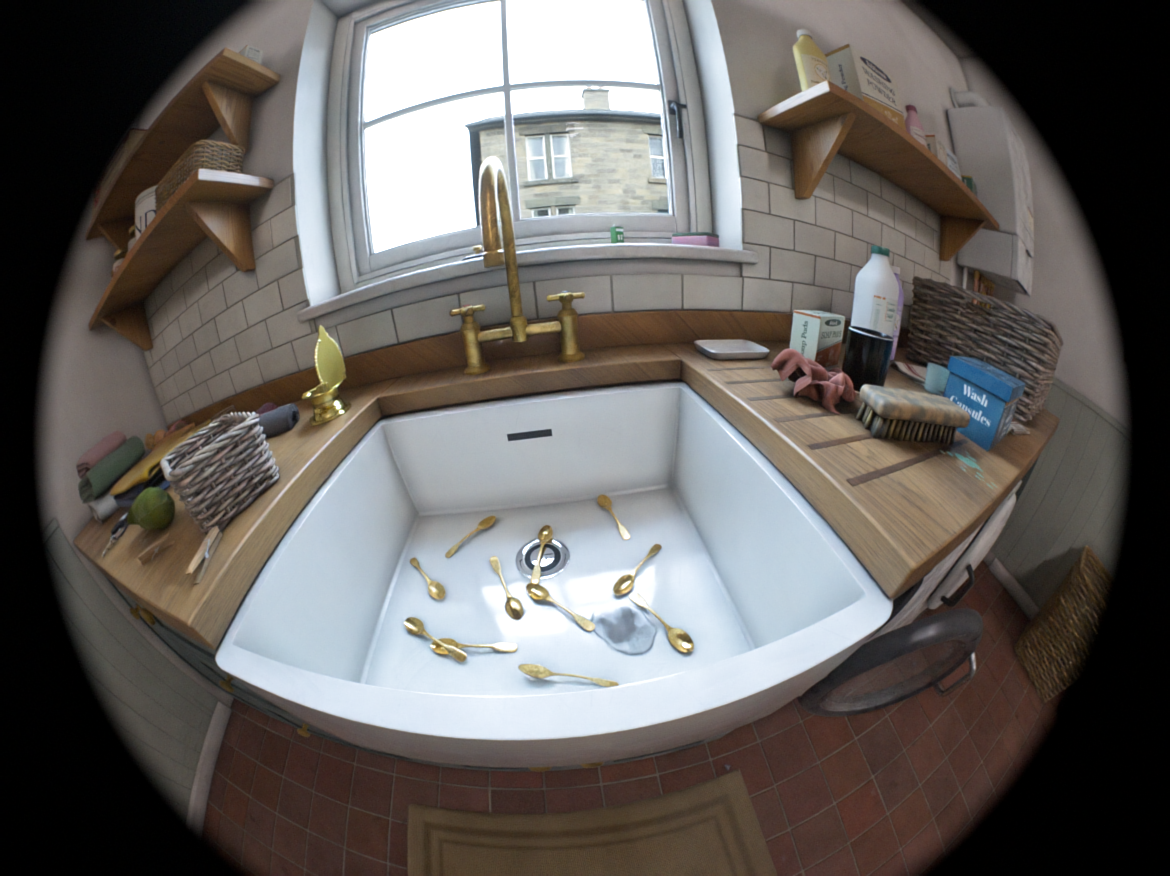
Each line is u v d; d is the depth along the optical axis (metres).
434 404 0.540
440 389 0.529
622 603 0.420
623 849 0.362
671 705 0.137
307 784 0.366
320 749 0.498
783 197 0.507
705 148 0.564
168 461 0.193
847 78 0.233
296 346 0.546
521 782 0.550
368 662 0.322
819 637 0.150
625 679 0.320
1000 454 0.193
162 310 0.353
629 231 0.683
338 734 0.183
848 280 0.607
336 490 0.361
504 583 0.458
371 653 0.336
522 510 0.613
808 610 0.234
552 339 0.625
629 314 0.616
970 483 0.174
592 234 0.668
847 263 0.587
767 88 0.367
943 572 0.422
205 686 0.392
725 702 0.132
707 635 0.357
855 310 0.473
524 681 0.323
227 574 0.162
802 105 0.292
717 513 0.442
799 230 0.546
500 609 0.420
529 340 0.621
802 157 0.424
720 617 0.377
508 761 0.196
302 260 0.461
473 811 0.454
